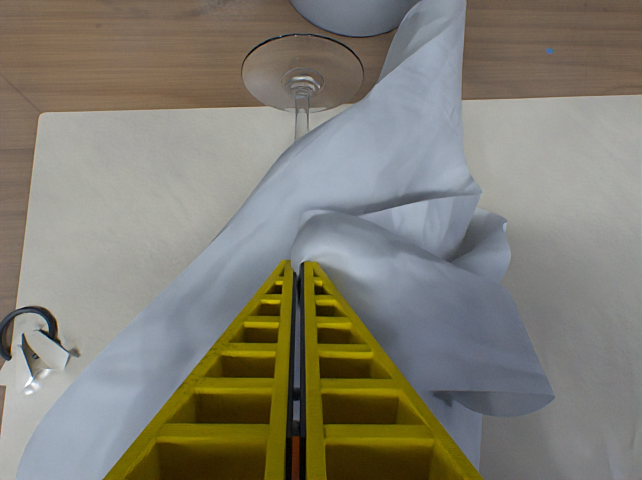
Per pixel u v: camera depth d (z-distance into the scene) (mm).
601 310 300
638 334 297
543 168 331
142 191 303
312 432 81
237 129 324
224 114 327
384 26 350
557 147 338
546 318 296
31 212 294
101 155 310
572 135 342
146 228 296
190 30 349
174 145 316
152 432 80
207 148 317
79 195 300
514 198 321
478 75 355
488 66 358
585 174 332
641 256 314
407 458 83
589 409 279
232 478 84
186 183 307
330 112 333
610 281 306
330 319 123
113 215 297
